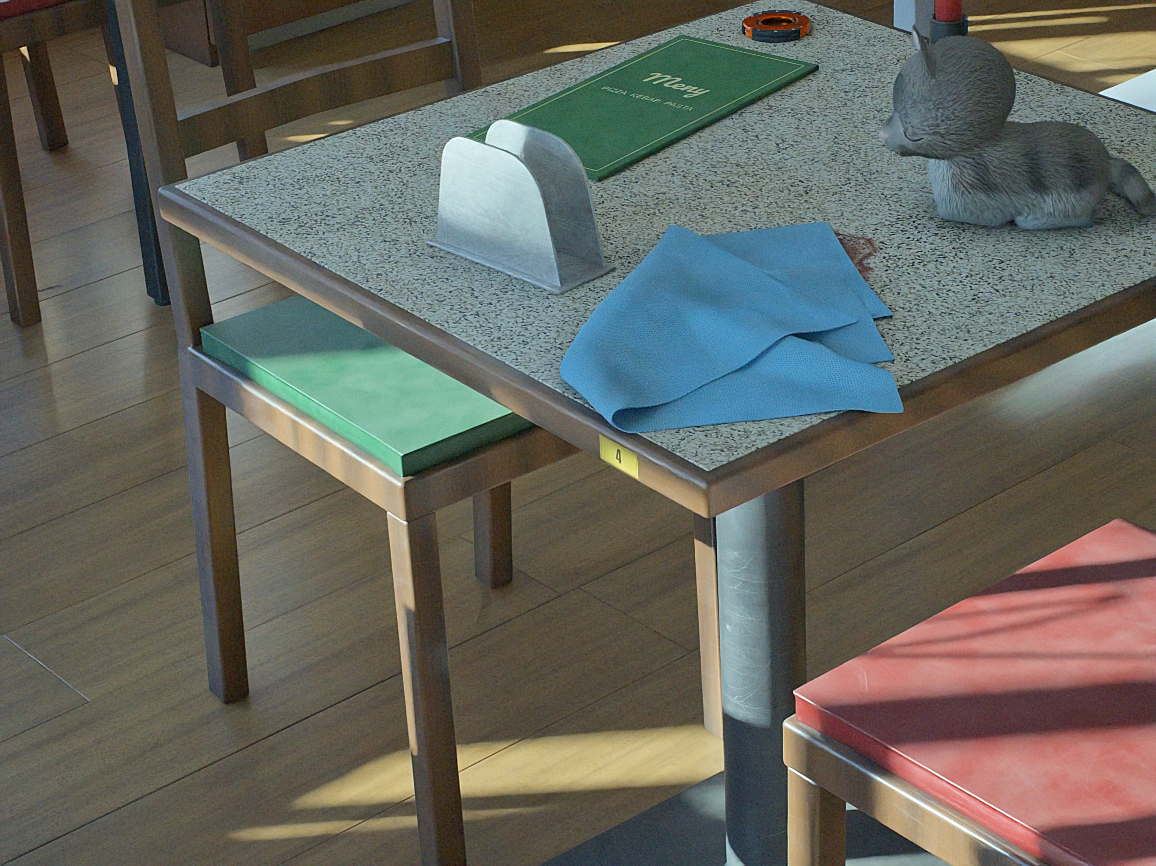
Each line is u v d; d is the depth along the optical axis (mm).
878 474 3235
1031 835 1830
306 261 2054
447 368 1922
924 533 3104
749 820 2392
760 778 2366
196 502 2740
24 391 3554
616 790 2681
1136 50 4499
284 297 3781
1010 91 2002
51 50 4777
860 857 2540
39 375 3595
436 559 2417
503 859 2589
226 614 2799
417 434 2388
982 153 2019
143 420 3461
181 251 2595
